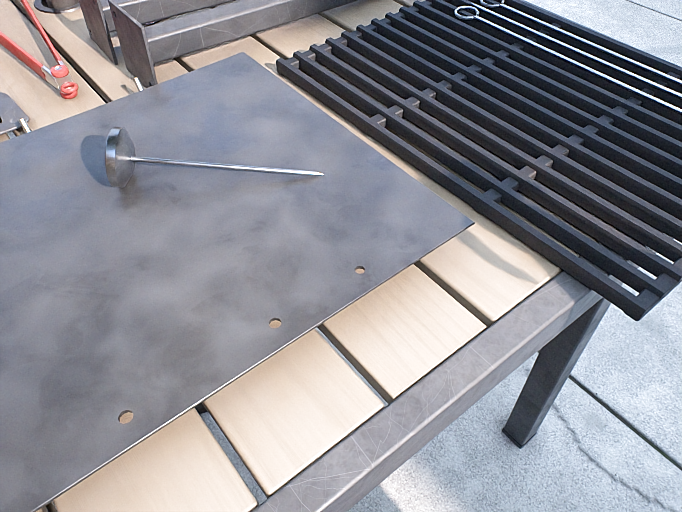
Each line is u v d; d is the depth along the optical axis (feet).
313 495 1.040
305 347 1.253
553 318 1.294
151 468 1.081
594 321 2.529
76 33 2.204
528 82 1.909
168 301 1.211
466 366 1.213
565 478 3.392
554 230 1.436
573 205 1.469
